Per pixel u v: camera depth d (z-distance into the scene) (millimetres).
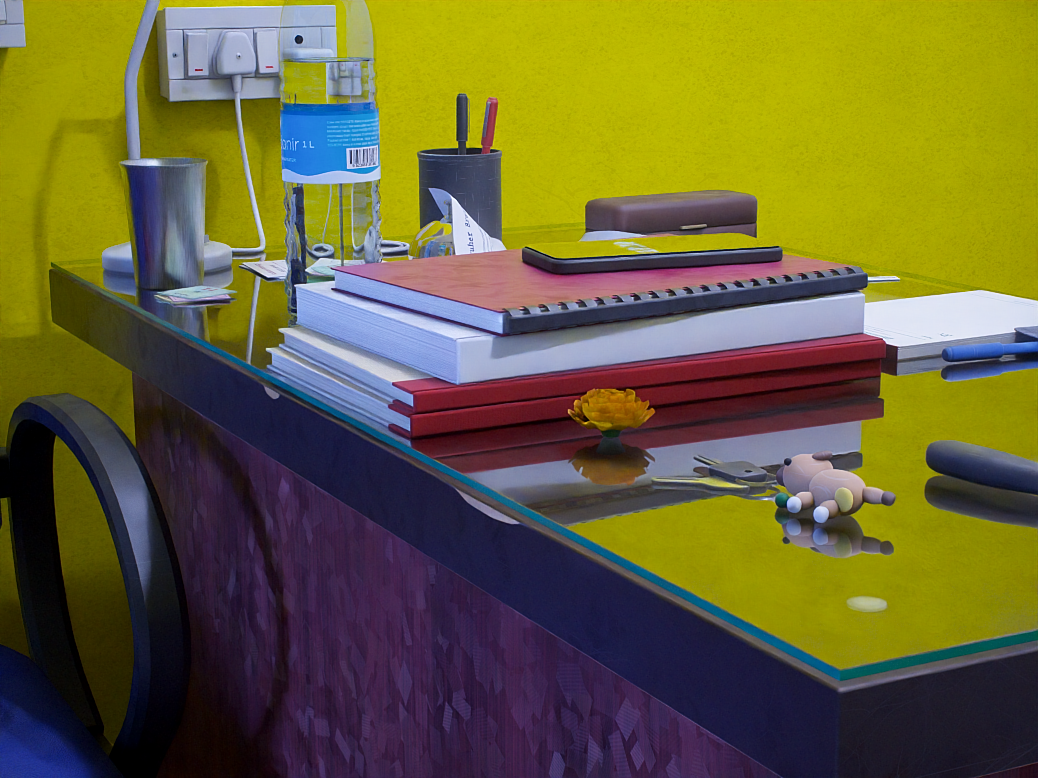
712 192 1833
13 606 1930
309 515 1374
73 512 1941
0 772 1361
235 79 1874
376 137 1461
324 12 1922
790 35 2228
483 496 1005
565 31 2094
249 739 1554
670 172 2188
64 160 1872
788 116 2247
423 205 1763
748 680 788
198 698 1672
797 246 2287
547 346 1142
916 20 2305
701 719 824
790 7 2221
